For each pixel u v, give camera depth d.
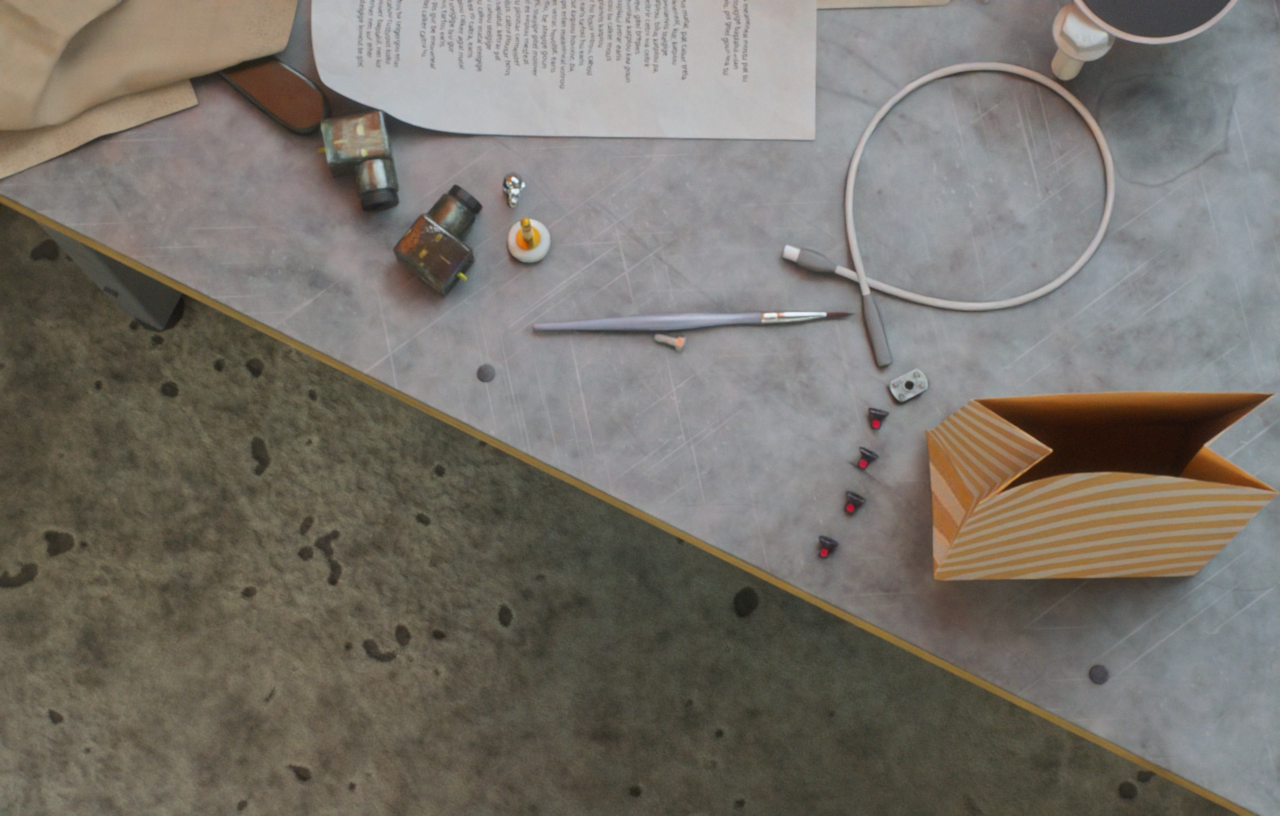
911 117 1.621
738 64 1.625
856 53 1.627
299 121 1.614
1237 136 1.619
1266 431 1.593
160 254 1.612
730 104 1.622
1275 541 1.584
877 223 1.612
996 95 1.623
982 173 1.616
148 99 1.624
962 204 1.614
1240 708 1.571
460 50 1.627
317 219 1.615
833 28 1.630
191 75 1.614
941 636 1.577
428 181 1.618
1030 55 1.626
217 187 1.618
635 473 1.592
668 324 1.596
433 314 1.606
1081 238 1.610
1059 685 1.573
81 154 1.621
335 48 1.617
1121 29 1.540
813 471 1.592
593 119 1.621
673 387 1.599
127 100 1.624
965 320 1.604
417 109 1.614
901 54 1.627
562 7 1.630
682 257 1.610
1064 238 1.610
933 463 1.589
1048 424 1.536
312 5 1.627
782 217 1.613
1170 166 1.616
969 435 1.455
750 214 1.614
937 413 1.596
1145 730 1.569
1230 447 1.592
